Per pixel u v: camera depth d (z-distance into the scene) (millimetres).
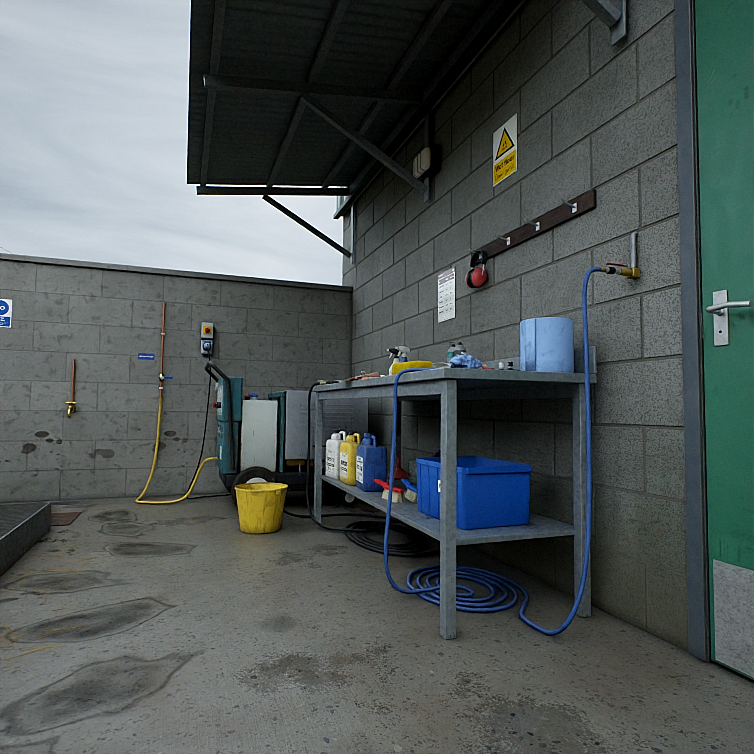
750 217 1452
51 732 1161
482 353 2720
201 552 2599
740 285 1472
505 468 1898
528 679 1413
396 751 1110
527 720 1227
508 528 1882
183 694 1320
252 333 4532
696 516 1560
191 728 1181
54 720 1205
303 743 1133
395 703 1291
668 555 1654
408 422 3576
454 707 1276
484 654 1554
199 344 4374
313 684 1375
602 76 1984
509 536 1784
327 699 1305
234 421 3566
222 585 2125
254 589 2083
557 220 2176
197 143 3763
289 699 1303
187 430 4307
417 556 2573
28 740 1133
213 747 1117
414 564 2441
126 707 1260
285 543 2789
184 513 3533
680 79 1658
